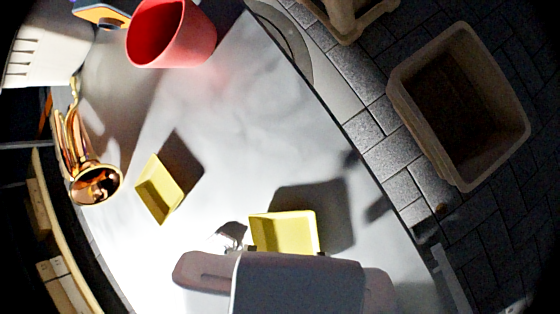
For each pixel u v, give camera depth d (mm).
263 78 321
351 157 293
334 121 298
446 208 706
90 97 453
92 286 1443
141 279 430
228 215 348
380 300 178
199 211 363
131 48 282
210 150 351
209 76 346
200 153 356
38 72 356
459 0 640
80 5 263
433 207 723
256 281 107
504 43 600
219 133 345
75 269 1123
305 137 309
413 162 743
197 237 369
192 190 365
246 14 324
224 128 342
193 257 216
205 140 353
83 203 368
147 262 416
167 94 372
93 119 449
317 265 113
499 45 609
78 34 394
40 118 1616
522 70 581
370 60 763
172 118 370
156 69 379
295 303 105
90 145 399
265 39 318
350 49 780
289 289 106
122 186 422
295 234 314
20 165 2046
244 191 338
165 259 397
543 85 550
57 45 358
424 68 513
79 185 359
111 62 423
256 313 104
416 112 401
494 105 414
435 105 583
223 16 336
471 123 552
